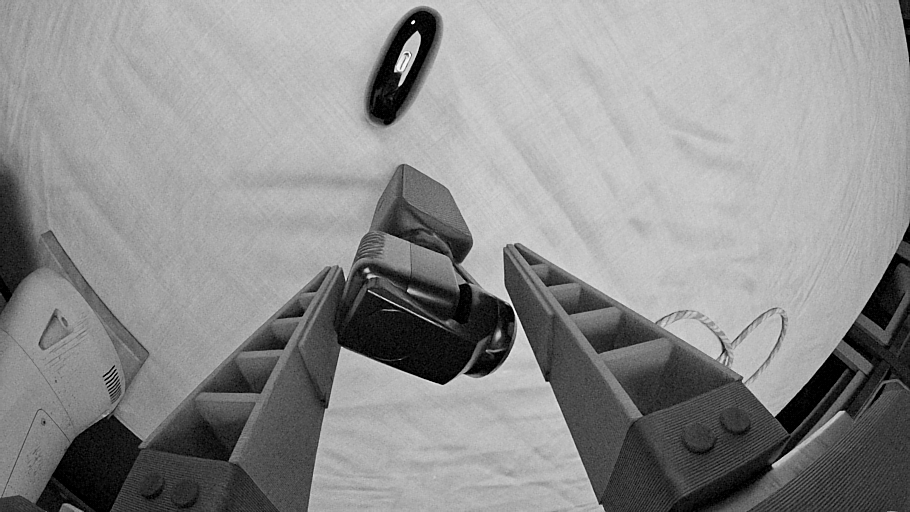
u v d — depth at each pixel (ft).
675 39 0.588
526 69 0.593
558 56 0.588
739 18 0.567
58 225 0.527
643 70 0.612
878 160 0.823
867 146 0.779
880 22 0.531
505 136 0.639
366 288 0.221
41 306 0.439
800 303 1.018
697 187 0.736
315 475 0.960
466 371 0.278
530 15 0.551
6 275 0.512
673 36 0.585
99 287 0.617
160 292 0.654
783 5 0.544
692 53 0.602
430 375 0.253
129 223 0.579
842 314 1.190
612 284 0.805
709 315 0.914
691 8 0.557
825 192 0.820
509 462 1.035
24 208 0.472
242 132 0.563
